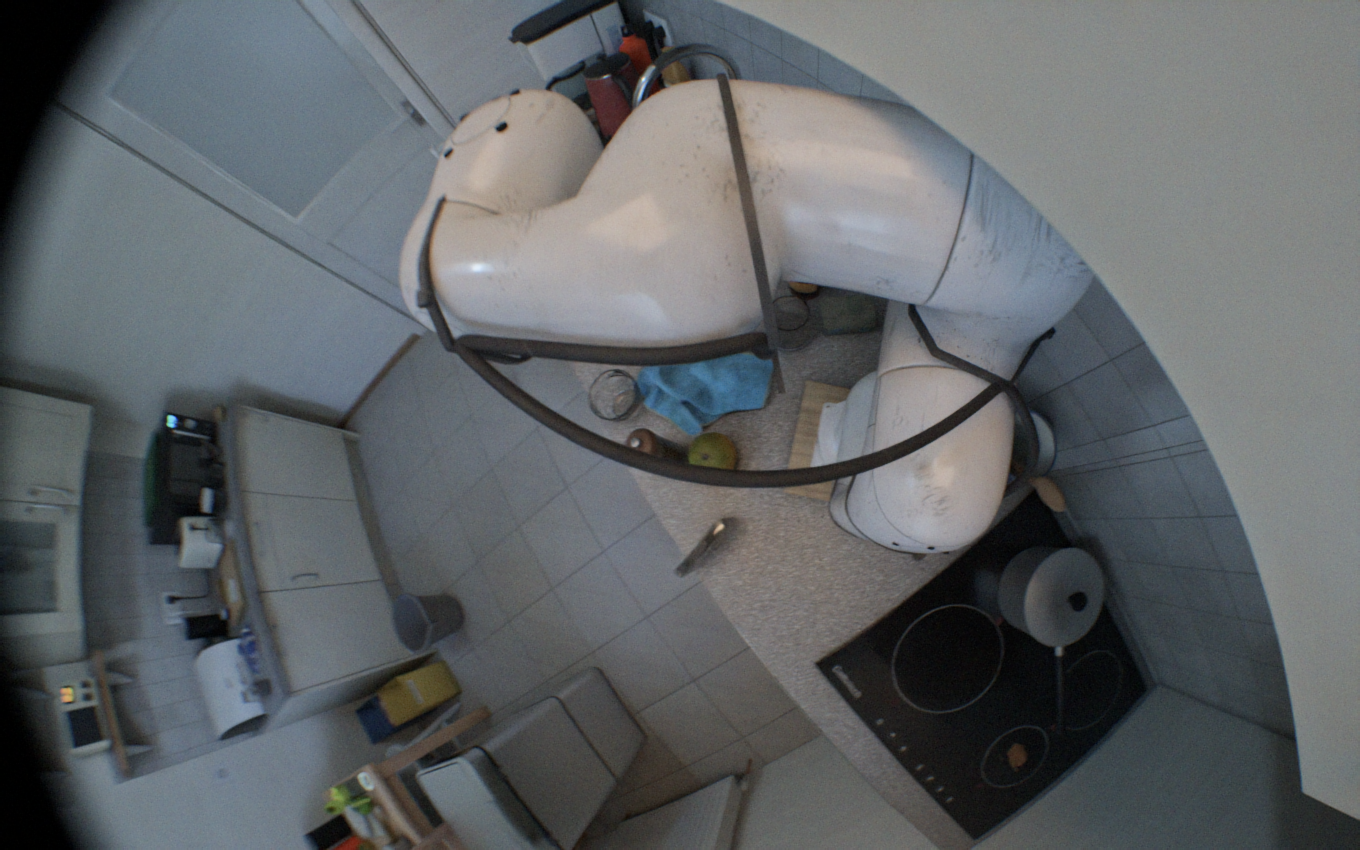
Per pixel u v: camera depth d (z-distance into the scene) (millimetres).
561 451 1589
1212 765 338
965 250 110
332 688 782
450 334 106
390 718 1058
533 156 109
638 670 1445
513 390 110
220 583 560
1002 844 508
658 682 1438
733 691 1438
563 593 1492
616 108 680
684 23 558
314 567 956
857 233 113
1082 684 595
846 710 602
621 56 592
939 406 173
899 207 105
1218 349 51
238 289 606
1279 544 51
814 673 613
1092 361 418
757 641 622
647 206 91
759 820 1017
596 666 1443
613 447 114
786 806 1035
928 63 64
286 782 477
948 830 551
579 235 90
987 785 564
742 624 627
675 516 654
